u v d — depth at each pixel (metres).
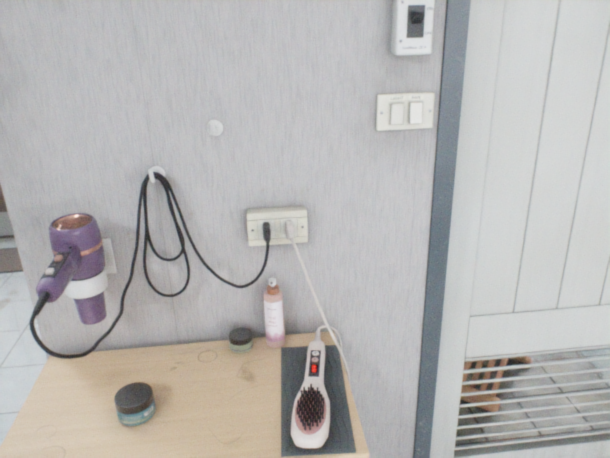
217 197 1.072
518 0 1.083
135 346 1.185
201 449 0.893
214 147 1.032
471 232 1.274
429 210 1.139
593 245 1.335
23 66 0.937
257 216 1.060
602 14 1.114
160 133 1.010
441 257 1.181
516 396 2.085
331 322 1.221
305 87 1.008
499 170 1.225
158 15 0.930
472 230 1.272
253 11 0.946
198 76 0.977
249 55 0.974
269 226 1.057
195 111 1.001
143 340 1.181
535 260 1.332
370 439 1.375
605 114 1.202
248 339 1.130
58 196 1.033
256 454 0.880
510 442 1.566
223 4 0.936
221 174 1.055
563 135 1.210
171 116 1.000
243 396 1.011
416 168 1.098
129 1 0.916
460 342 1.398
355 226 1.133
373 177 1.095
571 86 1.167
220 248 1.116
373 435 1.370
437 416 1.490
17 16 0.905
